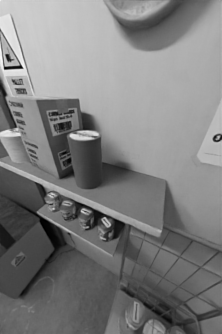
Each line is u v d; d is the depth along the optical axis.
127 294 1.223
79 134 0.400
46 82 0.558
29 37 0.488
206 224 0.553
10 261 1.052
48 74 0.533
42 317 1.182
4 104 0.725
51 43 0.462
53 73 0.520
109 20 0.355
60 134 0.441
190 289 0.891
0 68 0.643
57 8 0.398
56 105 0.395
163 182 0.512
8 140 0.540
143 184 0.496
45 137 0.404
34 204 1.364
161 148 0.473
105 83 0.446
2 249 0.999
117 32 0.361
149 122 0.445
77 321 1.168
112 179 0.518
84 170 0.408
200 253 0.662
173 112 0.397
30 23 0.459
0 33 0.531
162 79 0.368
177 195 0.546
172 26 0.308
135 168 0.575
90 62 0.434
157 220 0.357
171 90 0.371
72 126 0.479
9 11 0.472
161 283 1.053
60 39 0.440
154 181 0.516
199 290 0.845
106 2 0.307
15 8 0.457
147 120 0.445
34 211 1.504
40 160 0.514
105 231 0.662
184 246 0.691
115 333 1.022
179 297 1.033
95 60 0.424
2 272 1.008
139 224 0.356
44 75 0.545
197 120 0.380
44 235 1.362
